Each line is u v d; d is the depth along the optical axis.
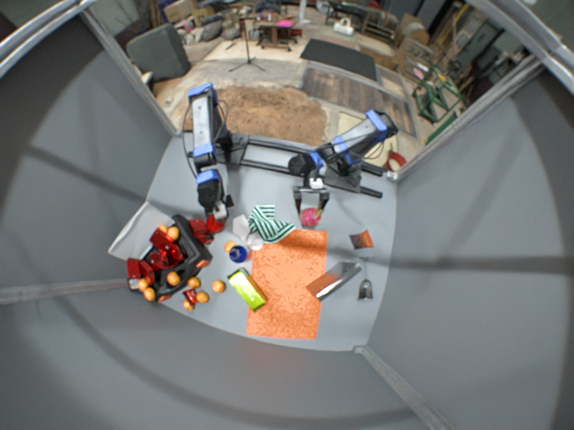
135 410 0.140
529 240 0.137
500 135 0.211
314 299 0.785
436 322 0.362
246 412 0.253
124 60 0.351
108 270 0.604
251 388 0.364
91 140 0.395
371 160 1.971
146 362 0.299
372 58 2.578
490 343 0.154
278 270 0.814
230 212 0.872
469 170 0.352
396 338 0.529
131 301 0.605
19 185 0.162
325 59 2.415
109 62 0.308
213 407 0.241
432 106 2.122
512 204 0.188
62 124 0.248
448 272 0.395
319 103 2.124
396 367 0.428
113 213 0.628
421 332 0.409
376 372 0.479
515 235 0.173
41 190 0.231
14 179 0.146
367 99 2.190
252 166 0.909
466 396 0.137
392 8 2.655
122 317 0.443
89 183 0.444
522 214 0.160
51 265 0.277
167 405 0.192
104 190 0.542
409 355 0.403
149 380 0.239
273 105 2.099
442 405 0.172
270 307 0.777
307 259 0.824
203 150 0.477
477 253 0.288
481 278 0.250
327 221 0.865
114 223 0.643
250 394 0.333
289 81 2.232
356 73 2.342
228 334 0.721
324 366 0.560
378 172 0.890
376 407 0.269
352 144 0.544
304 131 2.015
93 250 0.503
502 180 0.219
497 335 0.147
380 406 0.270
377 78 2.356
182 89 2.256
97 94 0.333
